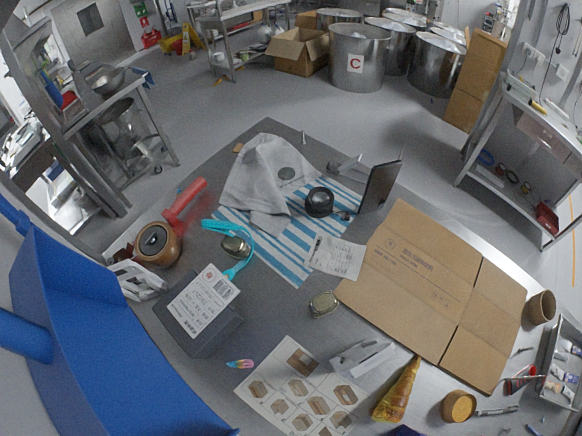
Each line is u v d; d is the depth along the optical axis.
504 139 1.286
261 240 0.503
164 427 0.135
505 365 0.274
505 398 0.232
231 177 0.607
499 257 0.421
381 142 1.795
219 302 0.361
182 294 0.370
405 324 0.374
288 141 0.673
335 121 1.970
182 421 0.160
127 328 0.239
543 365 0.230
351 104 2.116
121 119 1.607
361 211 0.509
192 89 2.549
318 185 0.576
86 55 3.287
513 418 0.190
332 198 0.507
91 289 0.217
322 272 0.456
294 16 4.483
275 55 2.274
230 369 0.359
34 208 0.286
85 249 0.425
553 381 0.189
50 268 0.159
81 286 0.202
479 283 0.391
